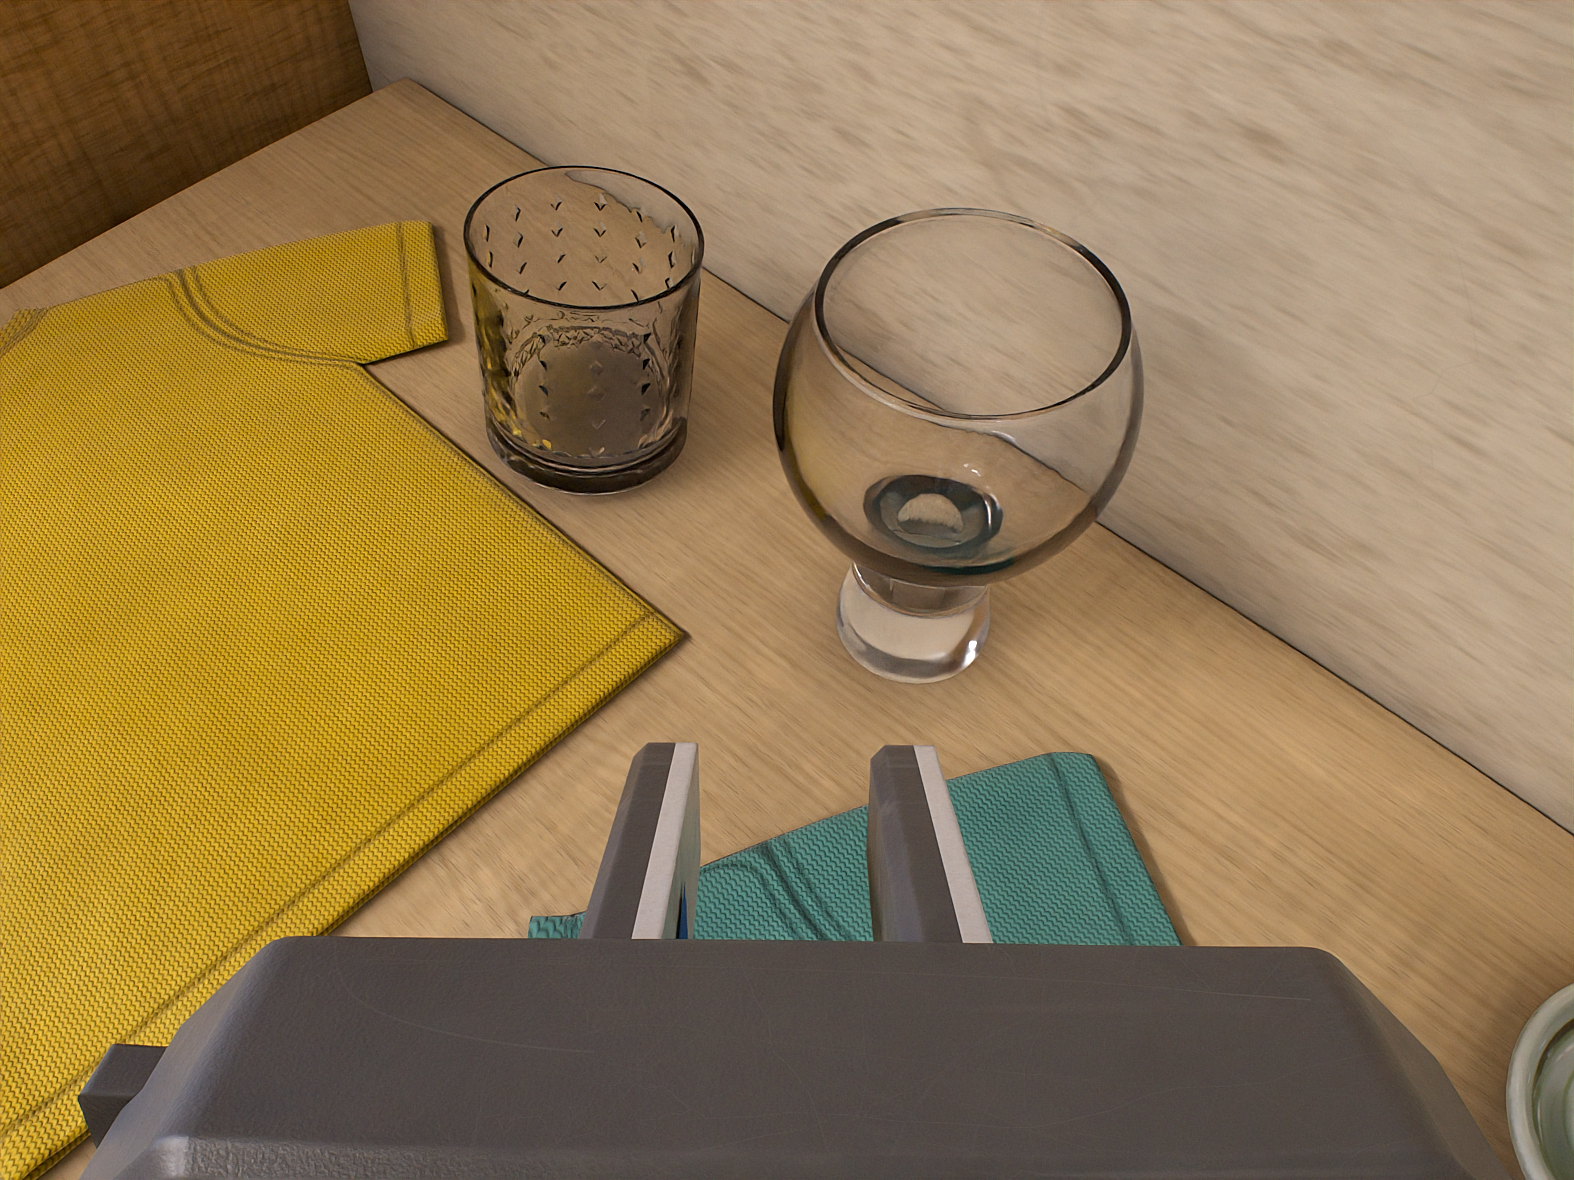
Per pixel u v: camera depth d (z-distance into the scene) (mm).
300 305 528
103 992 352
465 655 423
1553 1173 321
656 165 540
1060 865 380
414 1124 82
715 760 405
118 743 401
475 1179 79
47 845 379
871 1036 90
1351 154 312
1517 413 323
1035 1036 90
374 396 495
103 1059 102
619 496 472
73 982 353
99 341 514
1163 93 340
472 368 513
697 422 496
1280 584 428
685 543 459
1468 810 397
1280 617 439
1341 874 384
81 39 553
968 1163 80
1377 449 364
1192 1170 79
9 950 358
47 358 508
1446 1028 355
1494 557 357
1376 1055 88
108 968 356
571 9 512
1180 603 445
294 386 499
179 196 581
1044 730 413
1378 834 392
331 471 472
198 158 638
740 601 443
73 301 530
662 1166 80
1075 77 358
